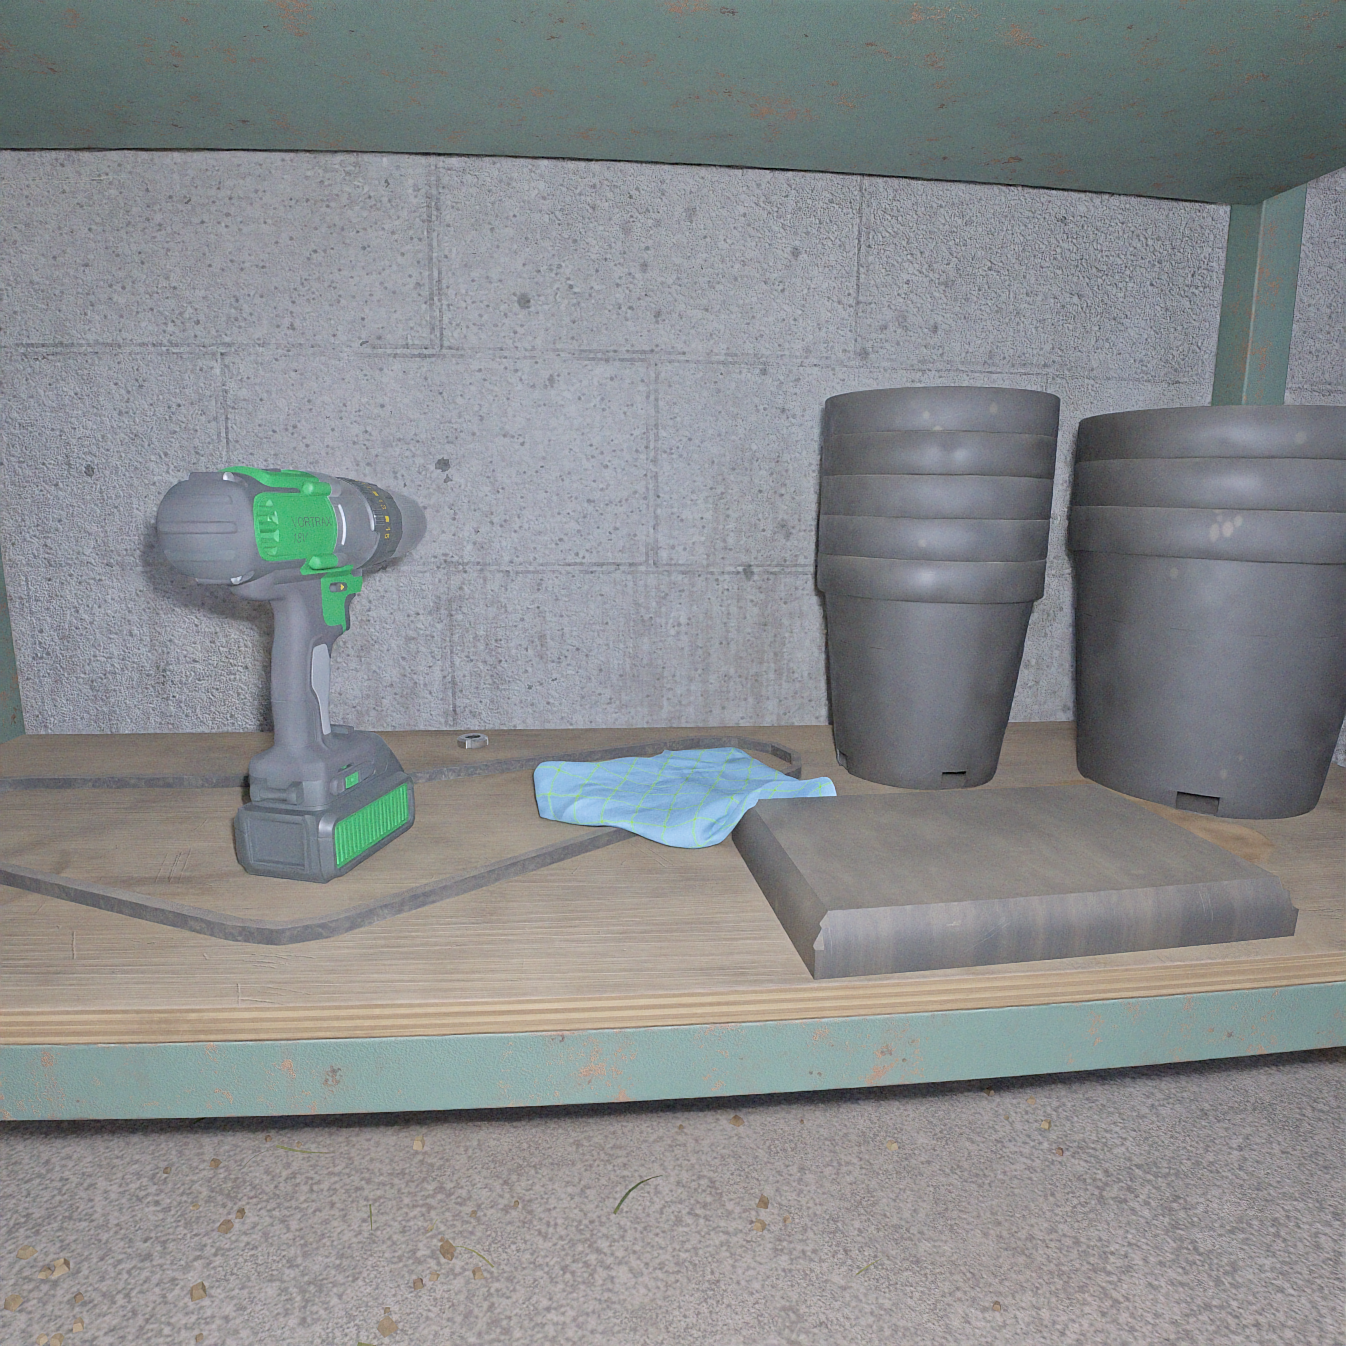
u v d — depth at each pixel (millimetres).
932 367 859
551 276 805
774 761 730
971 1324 434
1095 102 579
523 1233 491
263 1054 374
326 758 485
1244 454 538
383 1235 487
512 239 795
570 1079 391
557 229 797
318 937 424
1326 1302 438
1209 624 573
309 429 812
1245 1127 575
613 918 452
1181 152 655
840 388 852
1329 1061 644
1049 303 855
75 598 821
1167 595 587
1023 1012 408
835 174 810
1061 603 921
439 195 781
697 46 522
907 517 604
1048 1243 484
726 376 840
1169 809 611
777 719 916
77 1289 441
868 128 637
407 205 780
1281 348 780
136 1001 367
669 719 904
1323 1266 461
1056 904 413
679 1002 386
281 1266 463
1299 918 453
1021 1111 596
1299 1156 546
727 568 880
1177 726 601
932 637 622
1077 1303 445
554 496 847
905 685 638
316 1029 372
